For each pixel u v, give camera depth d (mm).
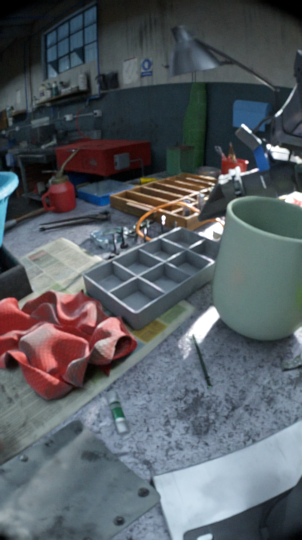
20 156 3060
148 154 2264
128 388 292
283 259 246
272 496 158
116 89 2254
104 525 139
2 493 160
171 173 1002
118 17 1685
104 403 275
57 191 710
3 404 261
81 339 317
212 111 1770
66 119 2944
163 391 287
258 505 148
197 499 169
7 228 671
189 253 479
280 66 1206
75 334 336
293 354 314
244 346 335
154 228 630
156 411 266
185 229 544
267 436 226
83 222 664
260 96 1447
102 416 261
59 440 227
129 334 332
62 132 2949
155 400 278
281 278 256
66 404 270
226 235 296
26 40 2716
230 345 338
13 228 684
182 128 2036
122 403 275
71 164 2283
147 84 2001
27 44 2753
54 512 149
